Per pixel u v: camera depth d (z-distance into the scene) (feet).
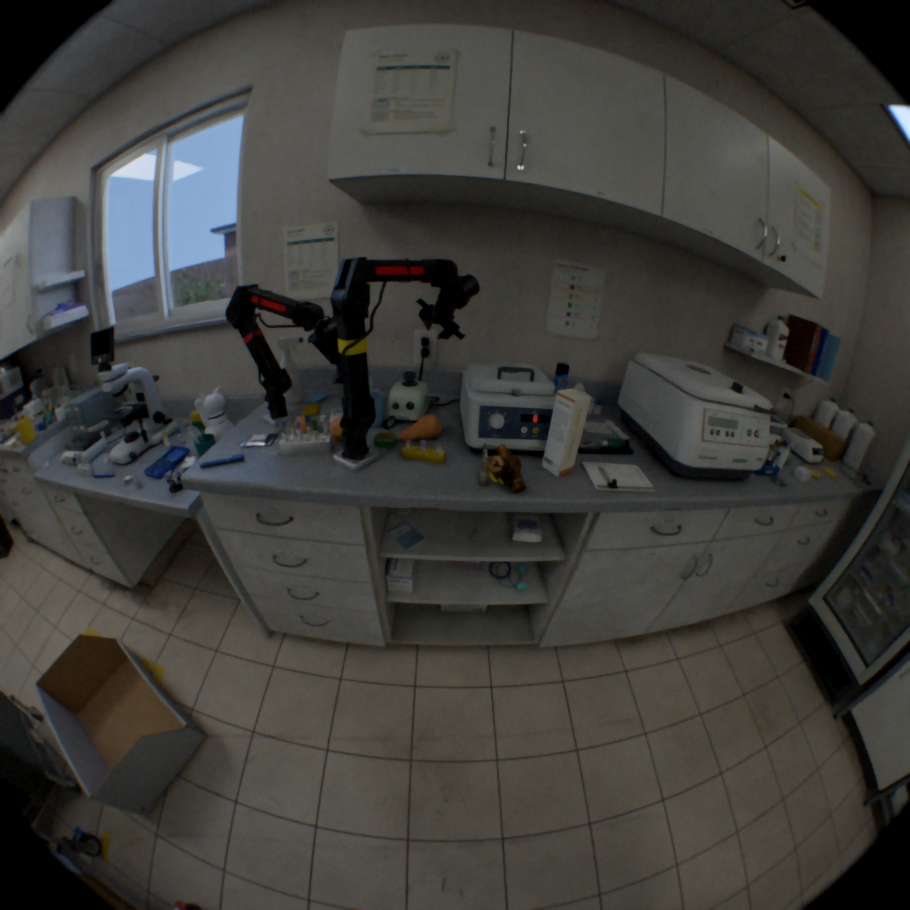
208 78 1.578
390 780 2.442
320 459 2.593
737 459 2.420
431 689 3.515
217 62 1.450
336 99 1.599
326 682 3.411
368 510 2.594
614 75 1.424
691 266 3.208
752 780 1.717
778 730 2.179
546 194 2.311
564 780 2.450
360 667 3.678
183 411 4.016
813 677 2.642
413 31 1.245
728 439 2.351
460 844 1.823
